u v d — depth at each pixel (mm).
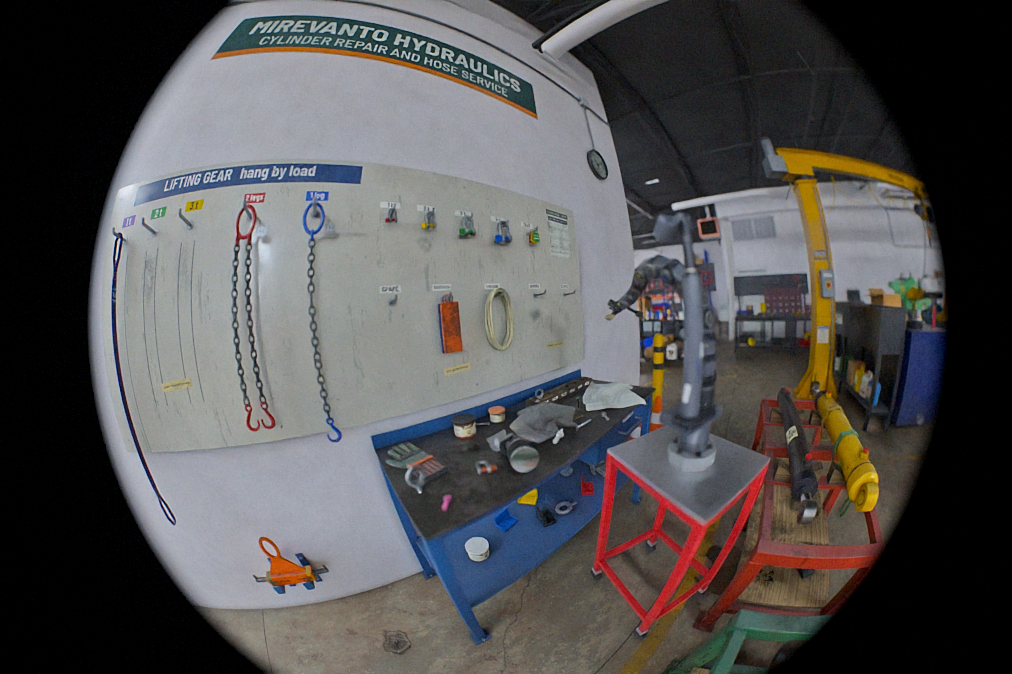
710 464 554
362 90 730
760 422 1243
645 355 4705
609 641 440
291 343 641
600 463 1437
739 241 5481
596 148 2039
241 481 447
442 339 991
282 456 597
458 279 1084
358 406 794
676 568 396
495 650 453
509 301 1197
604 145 2164
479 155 1191
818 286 1569
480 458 818
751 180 4311
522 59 1415
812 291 1727
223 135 344
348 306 783
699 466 548
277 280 603
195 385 361
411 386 939
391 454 792
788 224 4149
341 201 738
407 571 847
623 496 1449
